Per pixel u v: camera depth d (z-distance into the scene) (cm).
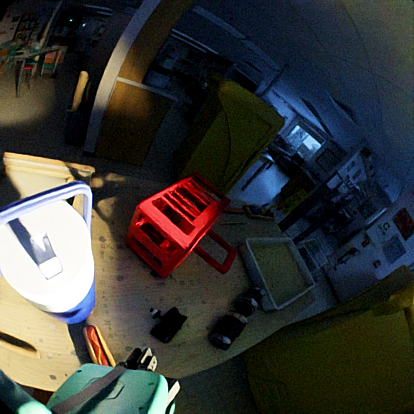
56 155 124.1
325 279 265.2
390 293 35.1
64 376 13.5
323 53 116.3
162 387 9.0
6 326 10.6
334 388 37.2
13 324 12.5
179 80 801.6
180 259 37.3
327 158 553.3
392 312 29.7
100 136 141.4
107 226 45.6
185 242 35.7
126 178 62.3
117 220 49.0
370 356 33.4
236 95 116.1
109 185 55.3
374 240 198.3
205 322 42.8
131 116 139.7
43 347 15.0
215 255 62.8
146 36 85.2
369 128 185.1
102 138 144.0
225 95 116.6
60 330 20.7
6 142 82.4
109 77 101.5
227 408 64.9
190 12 189.1
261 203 307.6
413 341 16.5
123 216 51.2
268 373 70.1
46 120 136.4
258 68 407.7
